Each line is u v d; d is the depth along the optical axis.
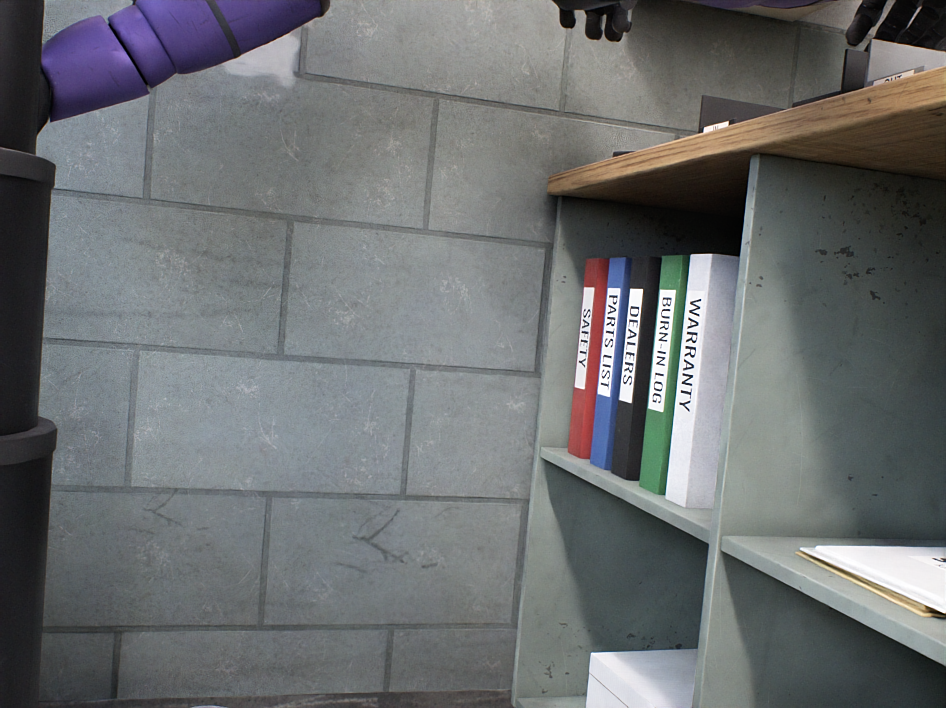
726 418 0.985
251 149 1.365
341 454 1.439
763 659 1.014
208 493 1.392
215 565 1.404
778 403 0.991
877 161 0.949
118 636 1.376
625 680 1.320
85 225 1.315
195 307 1.364
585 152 1.500
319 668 1.460
